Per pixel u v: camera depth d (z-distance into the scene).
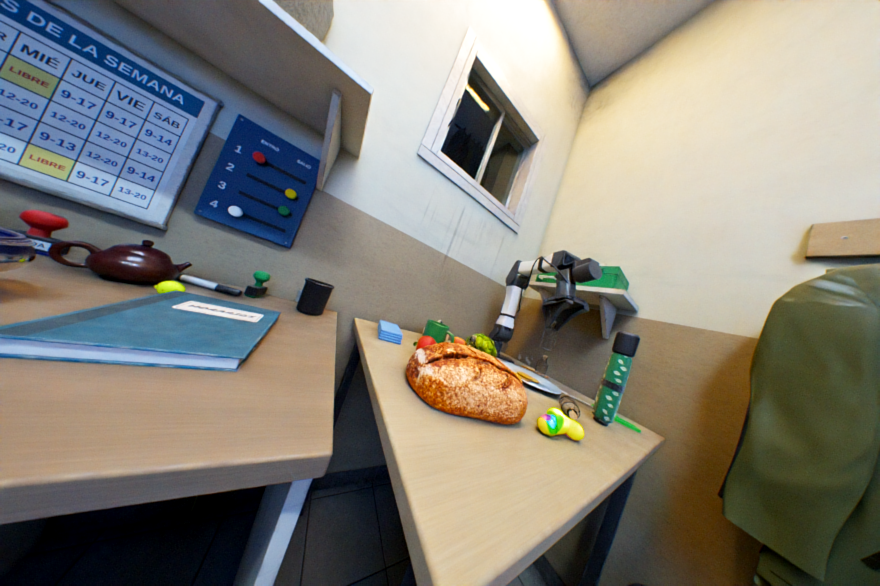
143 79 0.372
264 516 0.290
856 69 0.461
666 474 0.515
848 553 0.269
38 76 0.316
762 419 0.364
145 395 0.141
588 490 0.213
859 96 0.447
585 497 0.201
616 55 1.031
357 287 0.662
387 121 0.632
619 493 0.519
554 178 1.131
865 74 0.449
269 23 0.301
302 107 0.464
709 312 0.547
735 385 0.473
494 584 0.113
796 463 0.318
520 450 0.246
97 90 0.347
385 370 0.344
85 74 0.338
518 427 0.305
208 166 0.446
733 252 0.543
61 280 0.238
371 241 0.664
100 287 0.257
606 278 0.642
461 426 0.256
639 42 0.957
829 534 0.277
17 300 0.180
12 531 0.329
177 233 0.436
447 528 0.129
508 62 0.847
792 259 0.461
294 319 0.423
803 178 0.481
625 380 0.445
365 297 0.680
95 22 0.342
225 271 0.488
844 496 0.278
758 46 0.624
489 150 0.908
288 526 0.167
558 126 1.088
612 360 0.468
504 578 0.119
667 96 0.817
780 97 0.553
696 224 0.626
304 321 0.435
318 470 0.150
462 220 0.839
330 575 0.495
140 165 0.387
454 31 0.701
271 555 0.163
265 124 0.486
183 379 0.168
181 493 0.111
